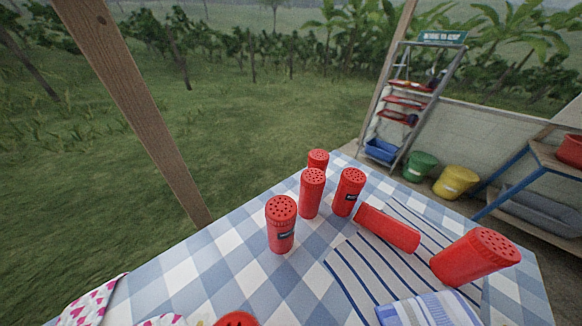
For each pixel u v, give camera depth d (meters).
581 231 1.073
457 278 0.377
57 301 0.836
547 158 1.068
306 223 0.516
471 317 0.342
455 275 0.377
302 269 0.409
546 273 1.161
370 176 0.739
